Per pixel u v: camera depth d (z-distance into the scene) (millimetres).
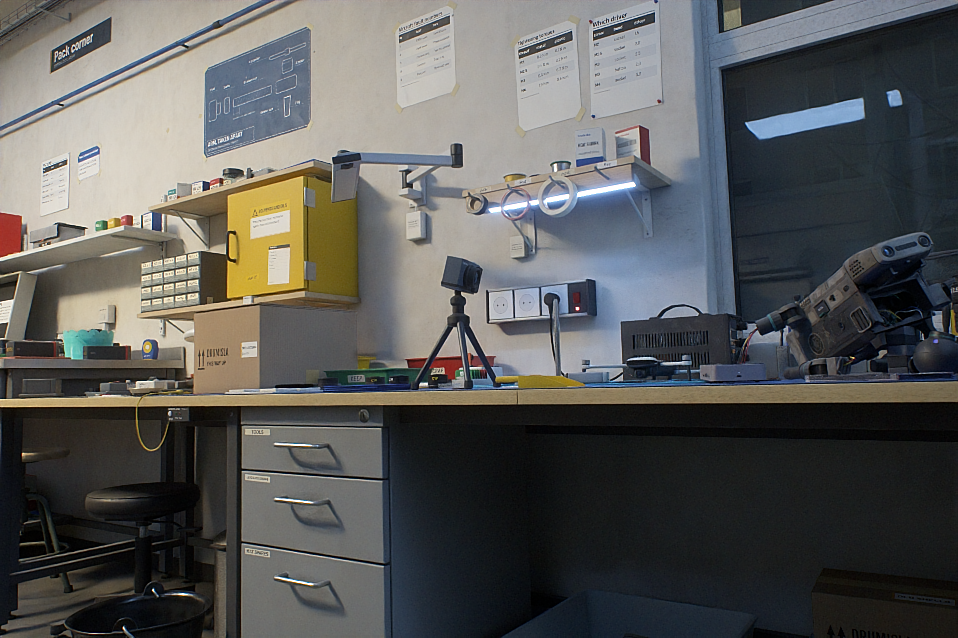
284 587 1550
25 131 4041
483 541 1680
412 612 1452
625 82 1997
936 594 1355
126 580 2941
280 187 2406
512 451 1816
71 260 3562
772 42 1855
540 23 2166
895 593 1367
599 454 1976
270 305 1916
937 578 1526
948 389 874
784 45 1838
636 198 1959
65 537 3529
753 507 1742
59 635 2141
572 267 2057
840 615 1366
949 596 1341
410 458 1482
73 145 3724
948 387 875
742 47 1898
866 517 1606
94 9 3685
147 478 3175
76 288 3620
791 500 1695
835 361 1167
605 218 2008
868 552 1600
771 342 1746
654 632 1651
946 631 1276
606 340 1984
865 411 993
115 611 1751
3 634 2320
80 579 2976
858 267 1147
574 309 1993
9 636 2300
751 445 1753
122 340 3354
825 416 1021
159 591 1806
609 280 1990
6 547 2349
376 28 2550
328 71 2676
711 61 1942
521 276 2151
